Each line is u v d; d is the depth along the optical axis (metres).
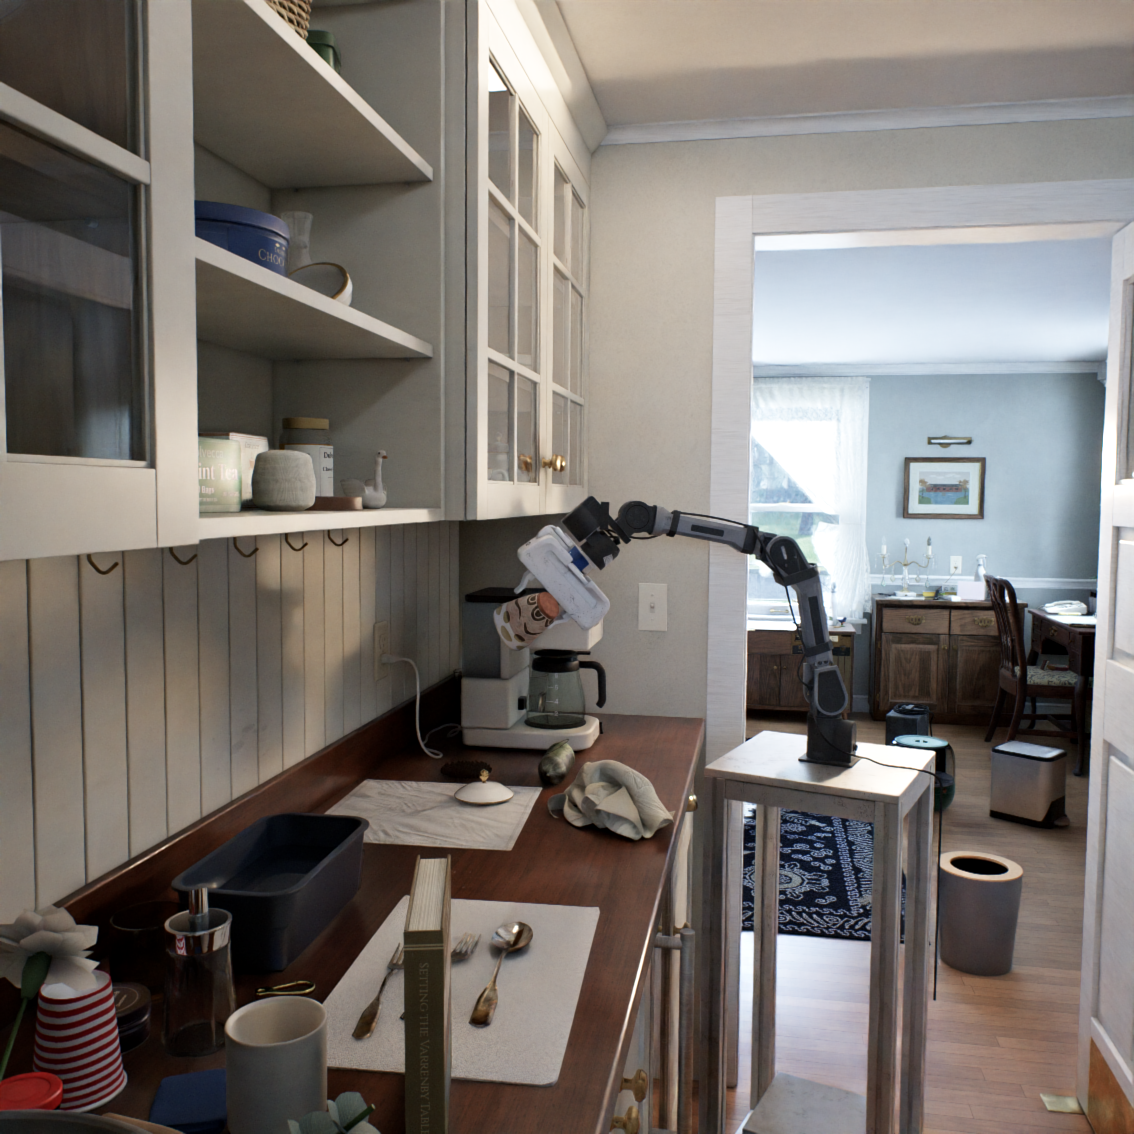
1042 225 2.266
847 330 5.329
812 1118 1.968
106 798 1.178
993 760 4.622
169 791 1.305
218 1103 0.871
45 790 1.077
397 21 1.469
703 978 1.896
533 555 1.843
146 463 0.704
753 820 4.548
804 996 2.963
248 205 1.455
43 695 1.071
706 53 2.002
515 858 1.497
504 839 1.576
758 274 3.998
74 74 0.742
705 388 2.424
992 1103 2.447
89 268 0.750
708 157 2.389
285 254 1.107
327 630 1.773
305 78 1.111
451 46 1.475
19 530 0.579
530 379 1.857
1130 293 2.241
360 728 1.921
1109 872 2.274
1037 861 4.079
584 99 2.161
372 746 1.962
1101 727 2.332
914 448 6.718
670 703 2.487
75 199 0.695
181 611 1.324
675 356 2.432
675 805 1.759
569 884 1.399
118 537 0.669
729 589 2.430
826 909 3.575
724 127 2.364
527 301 2.389
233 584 1.453
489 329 2.472
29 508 0.587
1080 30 1.890
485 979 1.117
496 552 2.543
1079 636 5.332
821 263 3.800
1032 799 4.501
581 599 1.886
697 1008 2.523
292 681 1.644
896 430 6.731
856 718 6.678
